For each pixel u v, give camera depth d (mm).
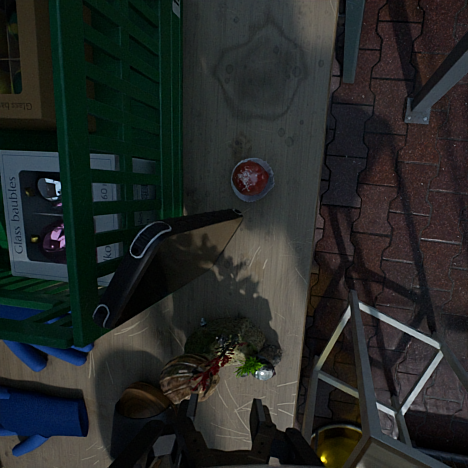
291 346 408
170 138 347
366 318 1282
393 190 1176
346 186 1196
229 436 447
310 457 202
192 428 206
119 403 431
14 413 470
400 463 479
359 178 1186
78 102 222
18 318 435
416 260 1212
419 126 1123
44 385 477
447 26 1052
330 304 1292
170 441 203
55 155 312
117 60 262
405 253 1212
